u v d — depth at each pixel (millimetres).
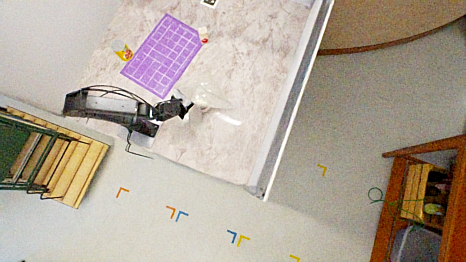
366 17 1803
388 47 2341
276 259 1938
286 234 1978
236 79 1350
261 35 1409
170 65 1361
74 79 1309
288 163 2098
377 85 2258
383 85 2258
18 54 987
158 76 1346
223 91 1335
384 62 2307
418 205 1673
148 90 1329
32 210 1994
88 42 1310
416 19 1945
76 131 2135
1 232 1956
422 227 1811
